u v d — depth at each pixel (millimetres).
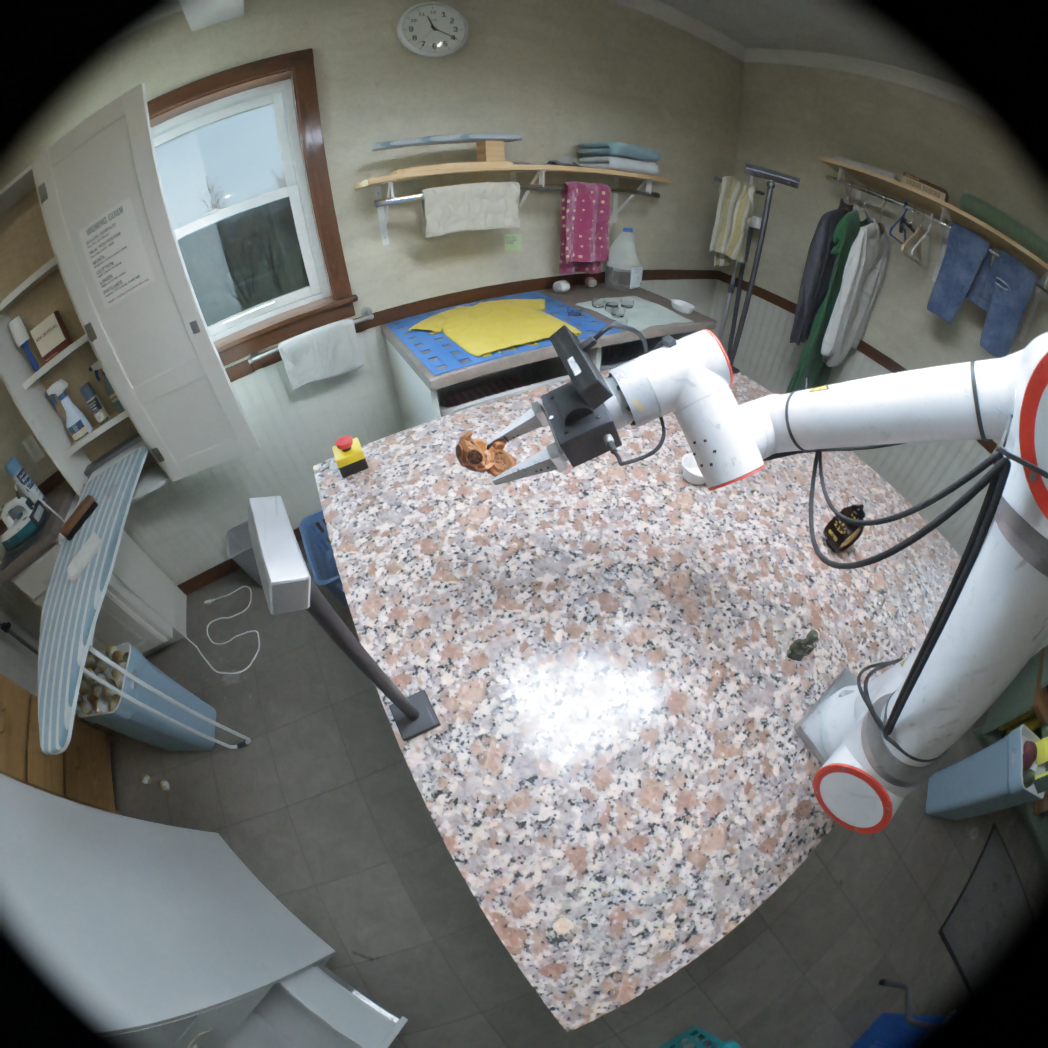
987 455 922
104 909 260
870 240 852
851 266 917
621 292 1547
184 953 335
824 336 1192
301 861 945
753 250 1618
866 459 1596
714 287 1988
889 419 275
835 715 449
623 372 430
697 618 633
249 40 326
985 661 146
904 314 1061
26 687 905
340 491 859
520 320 1251
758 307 1804
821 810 400
